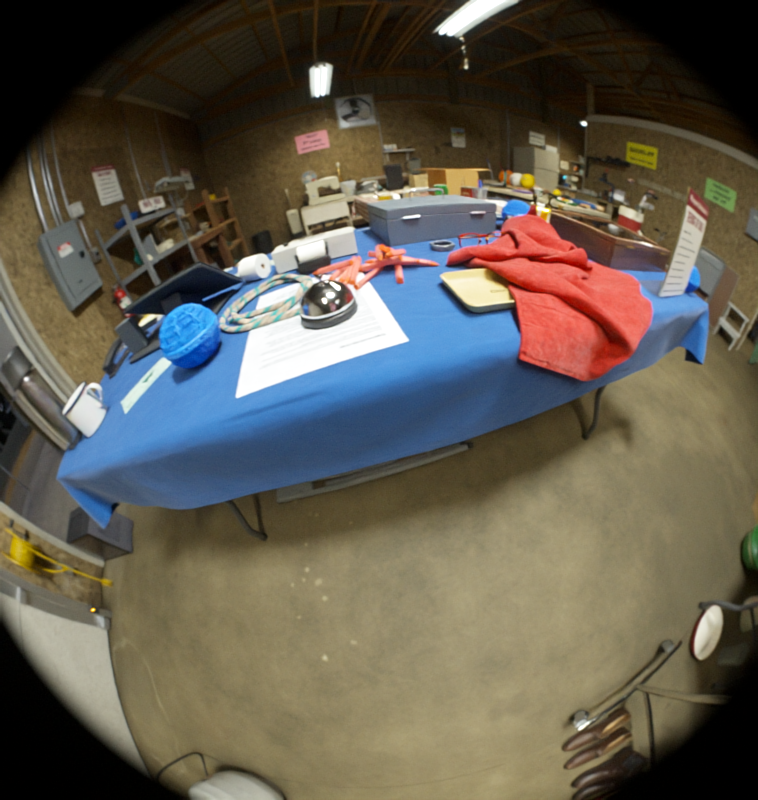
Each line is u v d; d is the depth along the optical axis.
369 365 0.263
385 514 0.861
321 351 0.290
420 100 2.464
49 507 0.763
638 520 0.641
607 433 0.923
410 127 2.839
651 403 0.970
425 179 1.778
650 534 0.585
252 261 0.484
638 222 1.032
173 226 1.858
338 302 0.306
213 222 2.345
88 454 0.227
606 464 0.833
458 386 0.285
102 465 0.218
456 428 0.355
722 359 1.060
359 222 3.601
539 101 2.277
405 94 2.317
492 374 0.287
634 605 0.435
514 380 0.308
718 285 1.108
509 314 0.302
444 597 0.647
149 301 0.350
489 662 0.471
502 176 2.412
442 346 0.270
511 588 0.627
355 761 0.217
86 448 0.238
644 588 0.460
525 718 0.283
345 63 1.619
